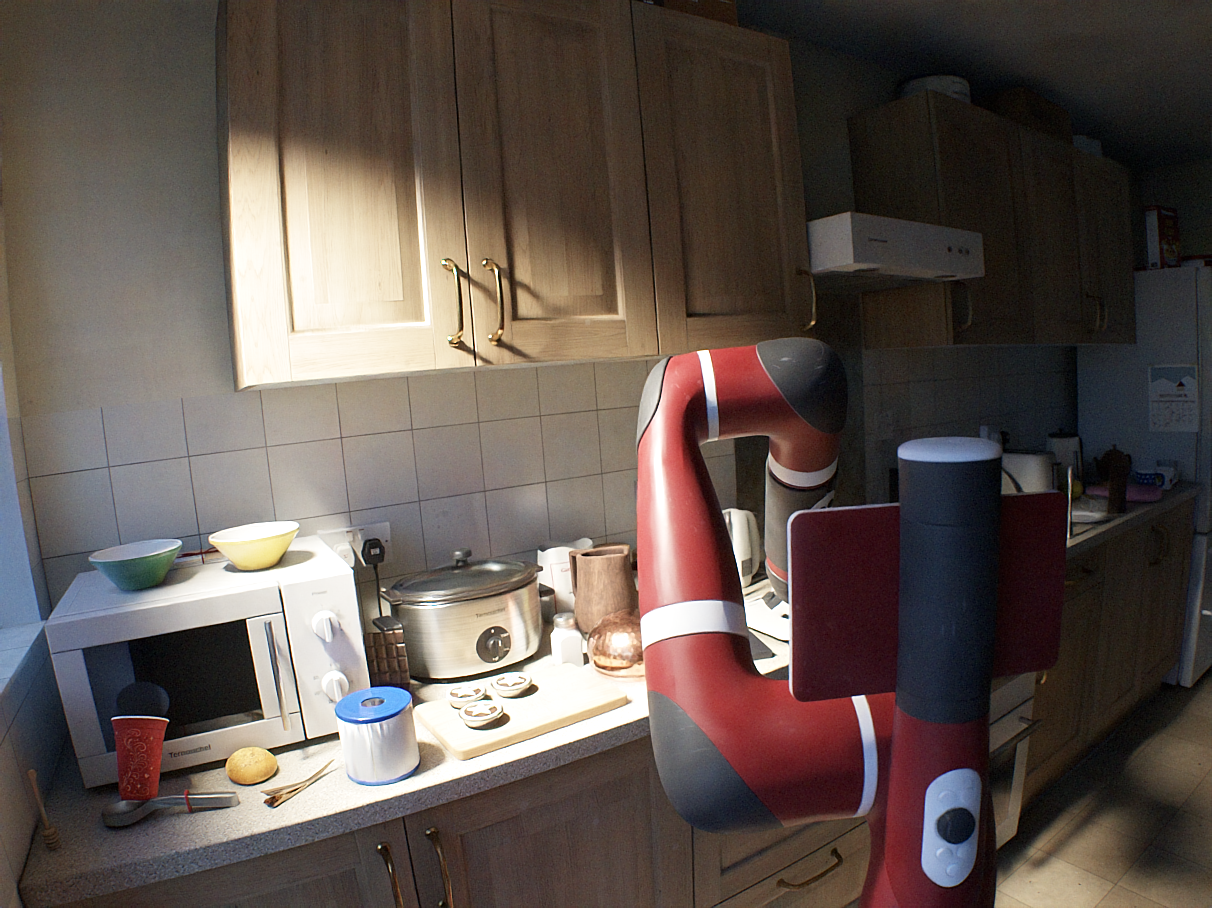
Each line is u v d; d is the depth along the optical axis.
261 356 1.069
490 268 1.234
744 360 0.805
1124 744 2.325
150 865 0.783
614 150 1.333
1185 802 1.921
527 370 1.641
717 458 1.931
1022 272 2.080
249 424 1.361
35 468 1.171
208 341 1.307
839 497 2.178
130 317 1.231
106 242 1.194
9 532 1.071
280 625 1.040
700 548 0.715
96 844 0.802
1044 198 2.140
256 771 0.963
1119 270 2.480
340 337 1.126
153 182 1.222
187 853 0.805
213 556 1.210
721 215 1.471
